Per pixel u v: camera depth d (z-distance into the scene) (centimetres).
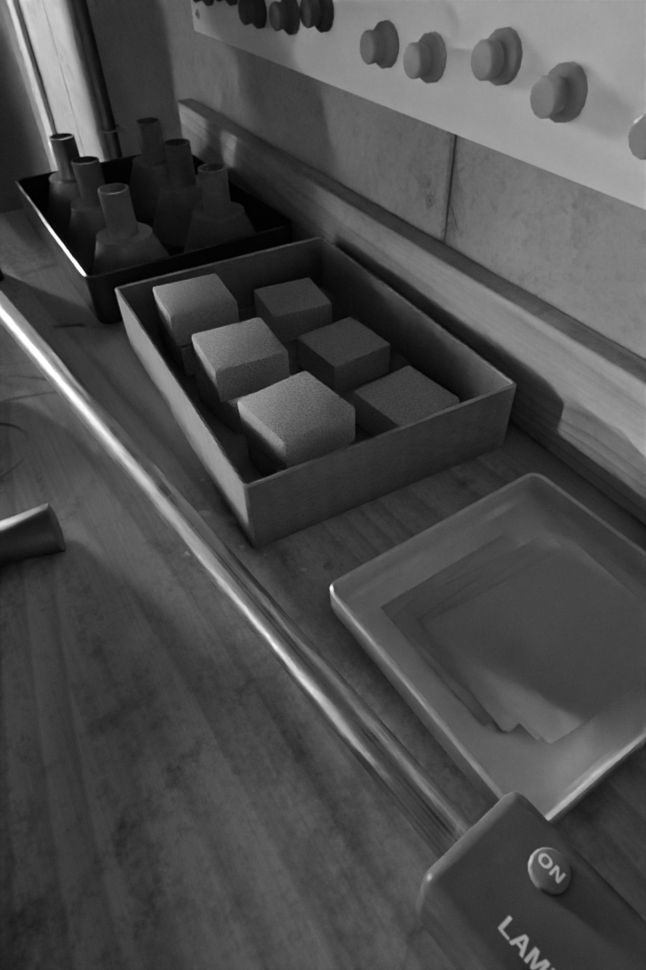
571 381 37.1
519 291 39.9
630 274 33.2
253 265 52.1
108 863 24.7
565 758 26.8
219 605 33.1
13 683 30.2
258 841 25.1
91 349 51.1
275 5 45.7
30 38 141.5
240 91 63.7
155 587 34.1
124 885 24.1
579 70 28.8
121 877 24.3
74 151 62.8
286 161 58.3
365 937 22.8
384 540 36.1
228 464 33.6
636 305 33.6
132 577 34.6
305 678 27.1
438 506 37.8
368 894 23.7
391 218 48.5
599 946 18.8
